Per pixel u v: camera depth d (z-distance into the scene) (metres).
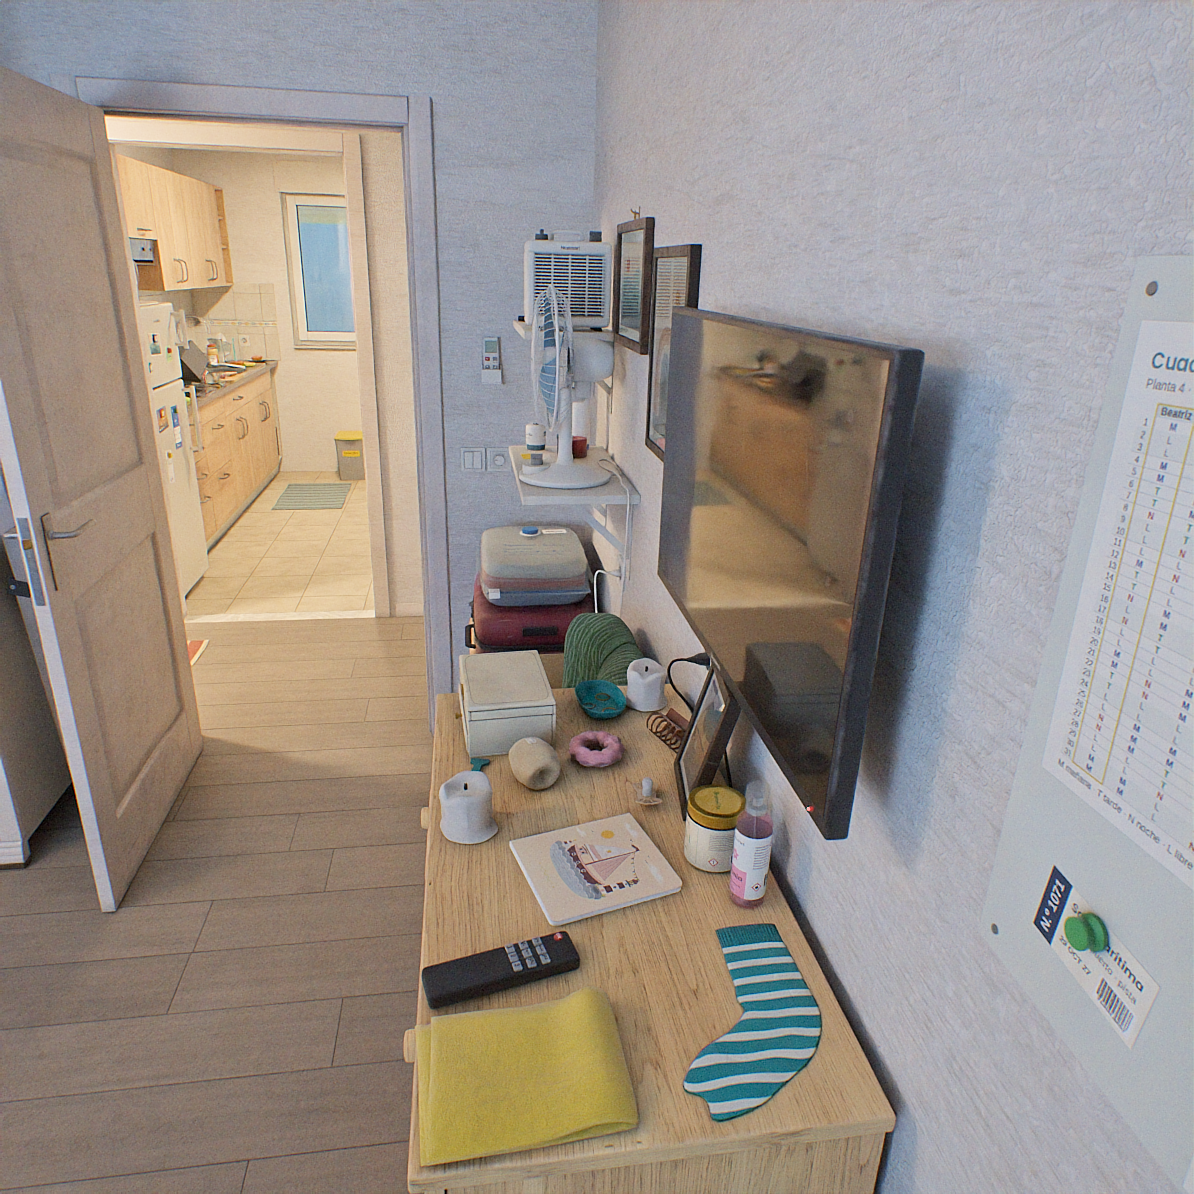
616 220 2.235
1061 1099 0.601
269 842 2.583
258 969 2.120
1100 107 0.540
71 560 2.082
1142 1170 0.529
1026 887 0.616
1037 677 0.615
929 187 0.739
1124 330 0.511
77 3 2.256
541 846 1.137
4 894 2.340
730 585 1.036
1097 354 0.548
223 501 5.258
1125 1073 0.526
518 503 2.922
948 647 0.729
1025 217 0.615
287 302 6.679
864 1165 0.835
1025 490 0.623
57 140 2.067
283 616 4.224
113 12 2.274
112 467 2.351
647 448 1.925
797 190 1.029
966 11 0.679
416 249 2.583
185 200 5.466
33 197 1.951
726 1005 0.913
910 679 0.793
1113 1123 0.552
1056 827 0.582
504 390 2.780
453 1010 0.896
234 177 6.324
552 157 2.557
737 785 1.327
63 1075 1.831
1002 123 0.638
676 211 1.610
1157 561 0.491
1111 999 0.535
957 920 0.726
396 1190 1.625
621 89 2.119
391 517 4.083
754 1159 0.807
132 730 2.435
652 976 0.947
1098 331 0.547
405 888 2.411
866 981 0.900
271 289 6.624
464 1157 0.739
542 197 2.592
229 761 2.992
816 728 0.787
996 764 0.666
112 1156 1.670
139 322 3.682
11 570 2.406
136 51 2.312
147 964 2.124
